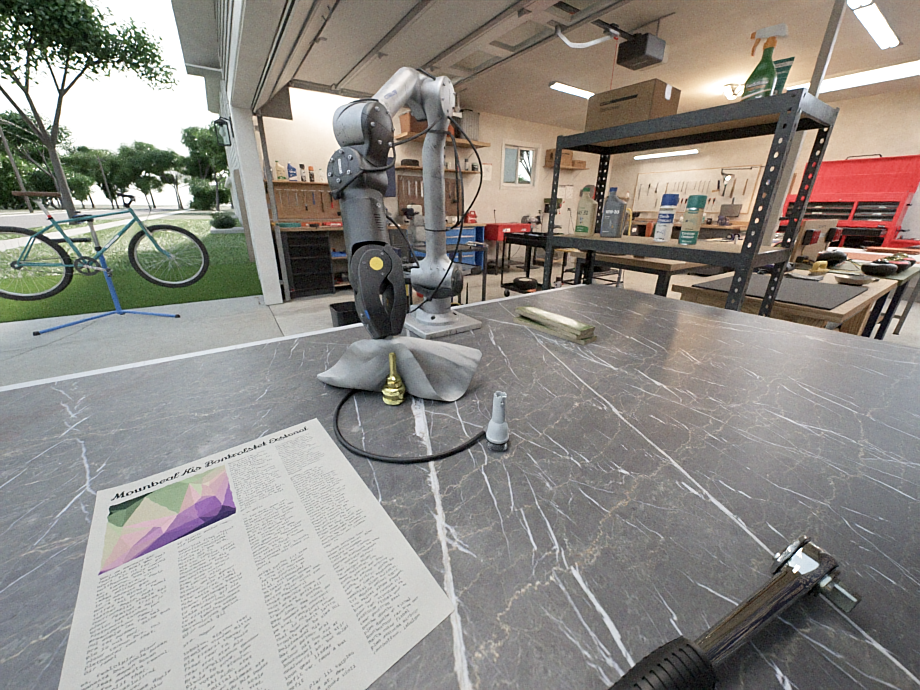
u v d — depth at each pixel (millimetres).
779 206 2301
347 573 266
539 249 7473
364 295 461
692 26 3024
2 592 250
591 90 4689
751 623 217
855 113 4886
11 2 13943
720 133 1445
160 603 244
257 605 244
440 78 620
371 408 484
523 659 217
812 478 367
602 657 218
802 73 4021
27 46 14597
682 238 1395
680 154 6783
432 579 262
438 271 755
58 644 221
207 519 310
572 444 415
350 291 4934
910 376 600
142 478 356
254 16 1821
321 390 530
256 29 1956
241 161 3663
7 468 367
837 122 5038
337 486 348
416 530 302
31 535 293
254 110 3568
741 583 263
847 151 5007
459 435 429
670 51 3506
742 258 1154
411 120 4832
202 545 286
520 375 585
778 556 256
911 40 3220
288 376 572
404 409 483
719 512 324
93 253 8011
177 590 253
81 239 3325
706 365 632
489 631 231
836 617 242
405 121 4909
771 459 395
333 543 289
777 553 262
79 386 532
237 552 281
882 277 2042
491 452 400
